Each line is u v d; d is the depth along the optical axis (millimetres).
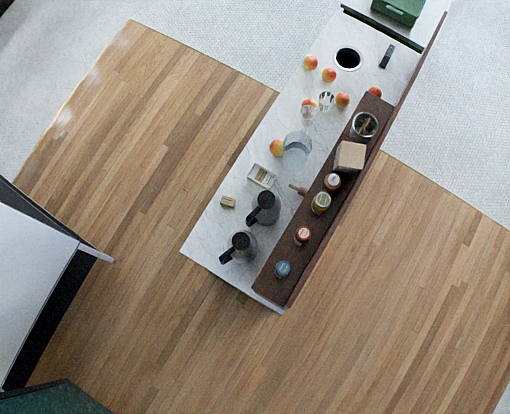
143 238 3090
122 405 2828
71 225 3110
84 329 2945
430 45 1906
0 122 3303
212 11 3504
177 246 3078
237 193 2217
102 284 3017
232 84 3347
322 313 2977
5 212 1606
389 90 2343
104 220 3118
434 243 3077
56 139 3260
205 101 3316
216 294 3006
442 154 3224
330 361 2903
